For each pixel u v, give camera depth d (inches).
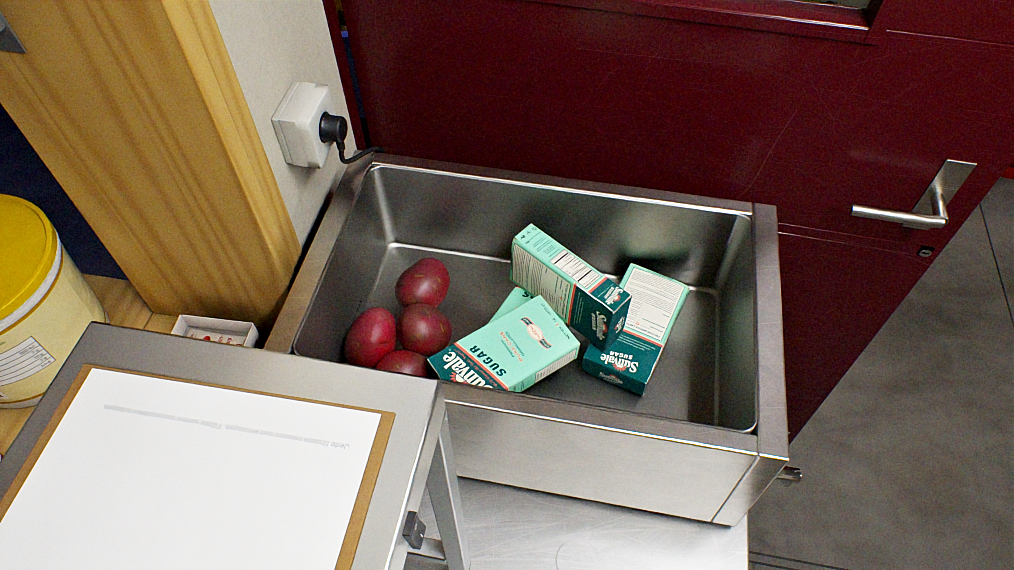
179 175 30.02
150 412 18.64
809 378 58.28
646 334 37.34
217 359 19.80
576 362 38.28
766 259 34.19
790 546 69.36
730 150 41.44
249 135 30.77
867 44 34.45
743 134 40.32
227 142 28.05
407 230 42.12
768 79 37.18
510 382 33.89
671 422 29.13
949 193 40.25
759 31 35.16
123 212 33.05
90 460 17.85
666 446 29.13
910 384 79.95
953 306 86.29
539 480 34.81
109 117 27.91
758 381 30.26
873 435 76.28
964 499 72.11
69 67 26.11
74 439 18.19
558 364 35.35
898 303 48.68
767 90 37.71
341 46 40.50
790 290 50.10
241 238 32.93
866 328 51.56
